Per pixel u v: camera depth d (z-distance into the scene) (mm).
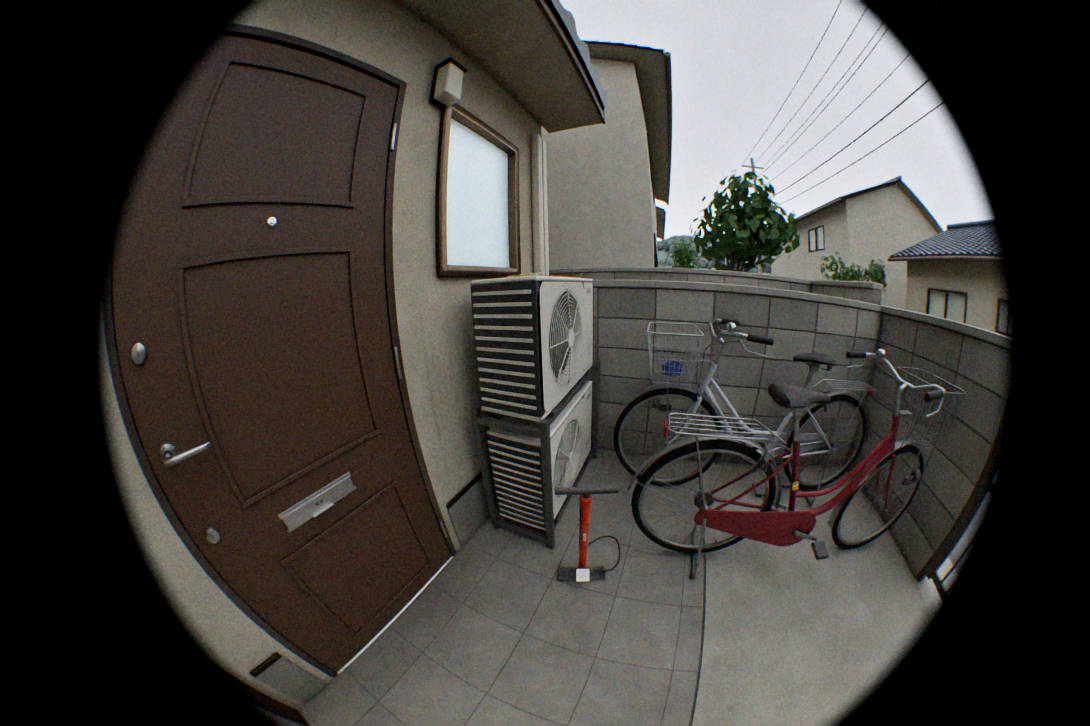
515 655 591
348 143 492
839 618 319
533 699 415
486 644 626
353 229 597
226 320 290
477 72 879
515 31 664
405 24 428
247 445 332
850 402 934
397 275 778
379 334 741
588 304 1518
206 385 241
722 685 338
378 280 715
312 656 257
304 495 466
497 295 951
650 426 1818
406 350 847
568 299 1164
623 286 1666
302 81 262
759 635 473
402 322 821
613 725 298
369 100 489
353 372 656
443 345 1021
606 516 1337
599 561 1044
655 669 489
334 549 514
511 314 943
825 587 504
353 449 646
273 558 314
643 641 618
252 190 282
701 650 515
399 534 777
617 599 831
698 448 814
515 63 899
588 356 1588
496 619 745
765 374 1420
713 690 333
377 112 536
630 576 940
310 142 381
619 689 436
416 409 898
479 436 1109
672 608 737
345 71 361
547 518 1083
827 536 756
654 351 1697
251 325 355
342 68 346
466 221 1110
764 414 1466
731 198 2567
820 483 989
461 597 829
